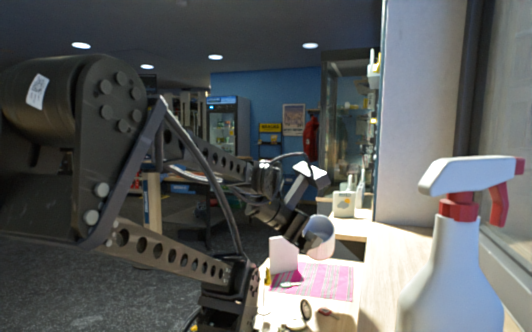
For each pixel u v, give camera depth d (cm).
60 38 410.8
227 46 438.4
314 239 65.7
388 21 92.2
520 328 48.8
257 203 59.9
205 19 337.4
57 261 312.4
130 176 24.0
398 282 58.7
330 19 333.0
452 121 90.2
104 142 22.0
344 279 89.3
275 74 581.8
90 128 20.9
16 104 21.8
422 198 95.4
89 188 21.1
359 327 44.6
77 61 20.9
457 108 88.1
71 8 313.4
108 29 372.8
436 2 87.8
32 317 217.0
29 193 22.8
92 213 21.1
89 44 435.4
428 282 30.8
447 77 89.2
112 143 22.7
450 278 30.2
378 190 99.3
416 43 90.6
